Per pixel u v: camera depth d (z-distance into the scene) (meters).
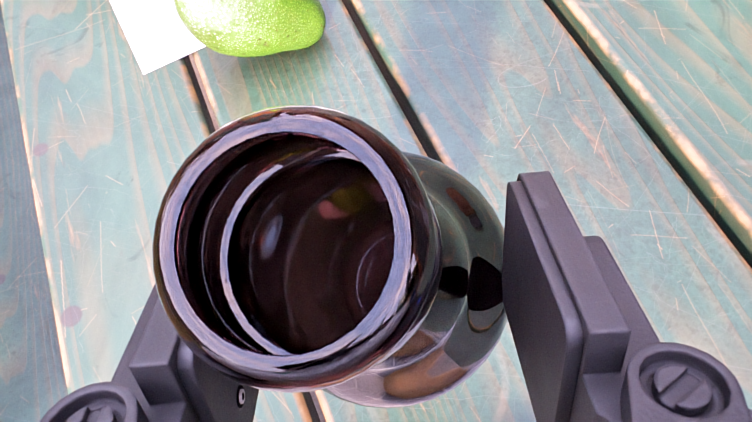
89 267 0.322
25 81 0.385
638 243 0.306
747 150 0.325
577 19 0.380
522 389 0.278
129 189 0.343
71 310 0.312
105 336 0.304
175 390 0.073
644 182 0.321
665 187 0.319
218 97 0.368
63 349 0.303
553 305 0.076
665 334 0.284
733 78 0.346
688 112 0.338
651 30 0.366
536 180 0.096
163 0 0.408
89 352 0.301
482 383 0.281
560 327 0.073
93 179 0.347
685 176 0.339
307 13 0.350
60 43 0.398
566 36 0.369
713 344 0.281
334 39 0.382
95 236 0.331
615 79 0.366
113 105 0.371
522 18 0.378
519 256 0.095
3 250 0.680
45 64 0.390
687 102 0.341
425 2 0.390
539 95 0.351
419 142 0.345
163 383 0.072
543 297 0.081
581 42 0.386
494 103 0.351
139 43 0.392
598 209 0.316
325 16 0.392
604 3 0.379
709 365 0.066
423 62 0.368
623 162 0.327
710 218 0.310
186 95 0.370
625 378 0.066
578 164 0.329
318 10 0.359
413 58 0.370
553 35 0.370
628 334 0.068
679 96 0.343
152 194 0.340
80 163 0.353
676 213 0.311
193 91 0.373
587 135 0.336
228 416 0.084
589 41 0.377
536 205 0.090
